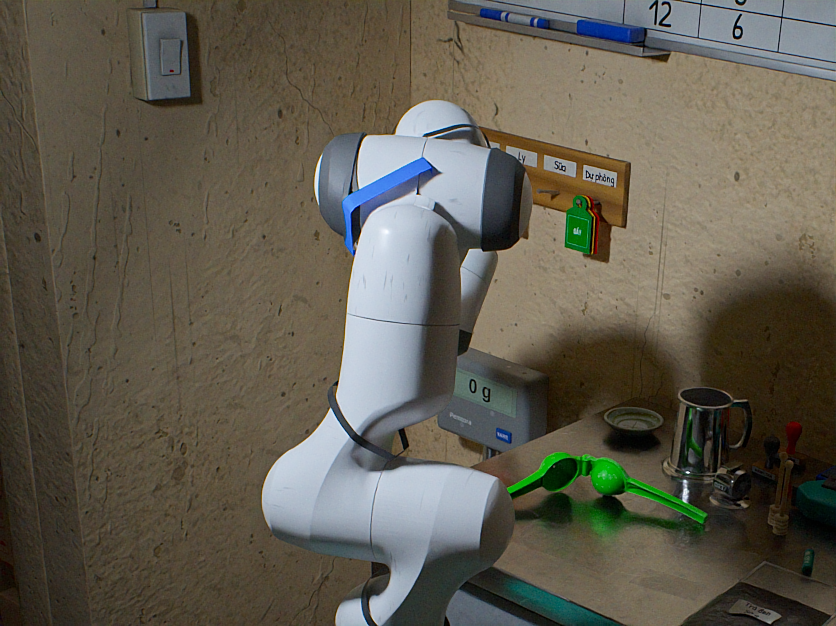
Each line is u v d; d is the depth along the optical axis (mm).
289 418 2399
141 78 1924
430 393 1291
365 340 1270
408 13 2337
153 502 2205
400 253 1254
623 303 2270
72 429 2036
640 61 2105
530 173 2278
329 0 2188
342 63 2250
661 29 2052
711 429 1962
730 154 2063
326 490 1299
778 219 2049
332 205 1320
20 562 2253
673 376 2256
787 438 2075
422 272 1261
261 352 2298
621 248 2237
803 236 2033
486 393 2364
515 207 1339
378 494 1301
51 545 2174
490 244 1359
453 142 1353
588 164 2202
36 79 1821
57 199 1901
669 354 2247
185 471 2240
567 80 2196
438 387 1297
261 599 2480
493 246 1364
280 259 2270
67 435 2042
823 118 1955
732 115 2040
